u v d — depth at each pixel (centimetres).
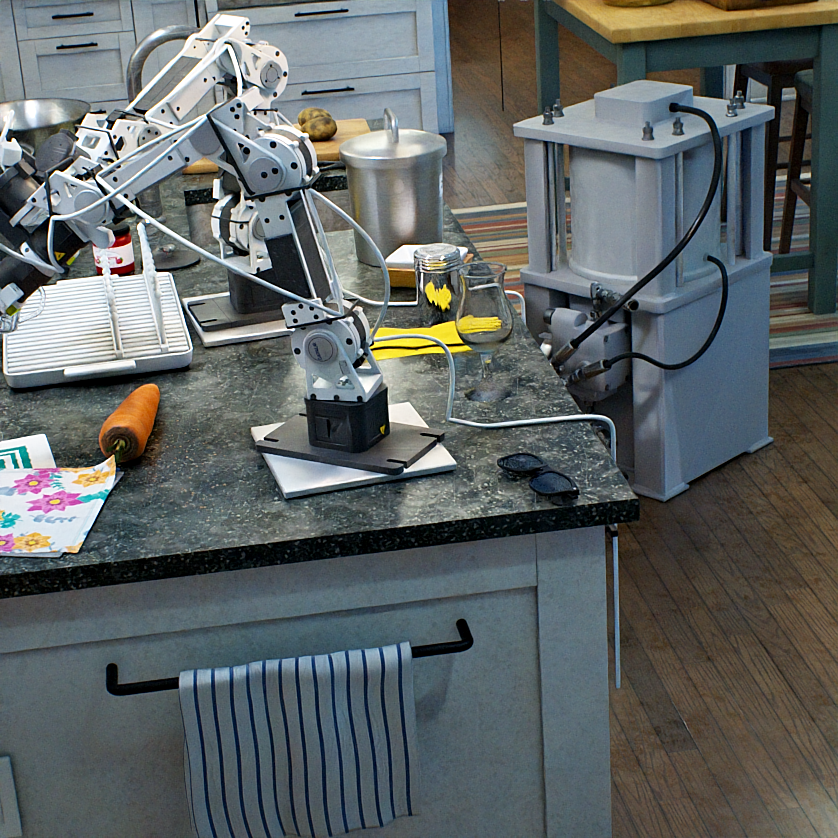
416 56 685.8
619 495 213.5
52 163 245.6
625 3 510.3
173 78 258.6
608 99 409.1
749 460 437.4
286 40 677.1
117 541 210.7
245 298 275.4
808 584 378.2
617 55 494.4
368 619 217.8
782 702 336.8
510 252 601.0
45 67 670.0
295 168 213.7
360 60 683.9
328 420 224.8
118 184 220.9
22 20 661.7
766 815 304.6
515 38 942.7
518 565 217.1
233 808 216.0
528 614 220.7
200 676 209.3
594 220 413.0
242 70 264.4
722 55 495.4
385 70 685.9
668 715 335.1
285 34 676.2
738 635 360.5
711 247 416.4
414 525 209.6
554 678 223.7
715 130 397.0
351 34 679.7
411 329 267.9
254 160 213.6
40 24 663.9
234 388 253.7
